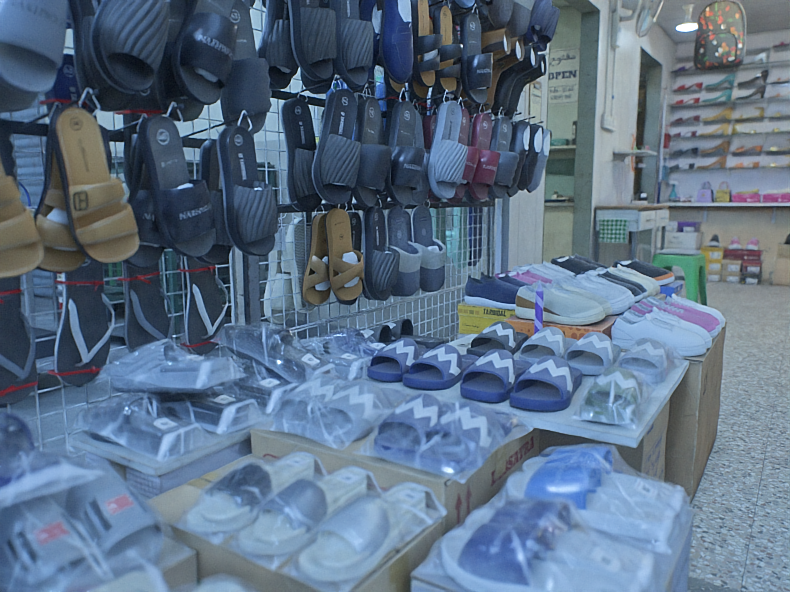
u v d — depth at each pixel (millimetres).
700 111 6320
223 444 1178
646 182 6172
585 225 4443
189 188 1136
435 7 2056
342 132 1648
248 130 1290
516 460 1244
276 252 1899
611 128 4573
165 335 1419
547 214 4999
